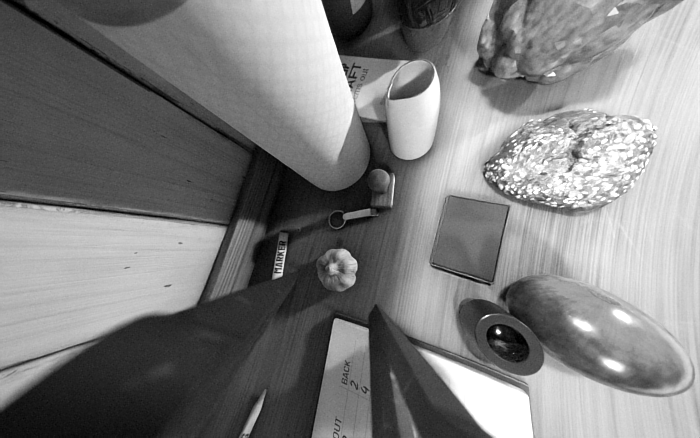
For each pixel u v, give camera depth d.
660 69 0.240
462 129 0.279
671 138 0.226
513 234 0.240
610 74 0.249
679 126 0.227
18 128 0.155
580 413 0.206
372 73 0.326
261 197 0.312
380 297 0.266
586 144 0.202
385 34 0.344
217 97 0.131
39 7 0.158
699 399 0.196
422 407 0.067
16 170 0.157
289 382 0.280
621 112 0.239
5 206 0.157
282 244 0.308
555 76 0.237
